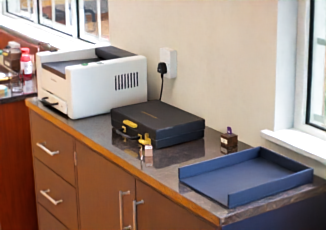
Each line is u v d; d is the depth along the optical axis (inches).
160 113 102.66
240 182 85.00
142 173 89.74
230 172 88.02
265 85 94.16
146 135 97.14
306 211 84.40
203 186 84.07
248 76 96.90
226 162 89.61
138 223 94.21
